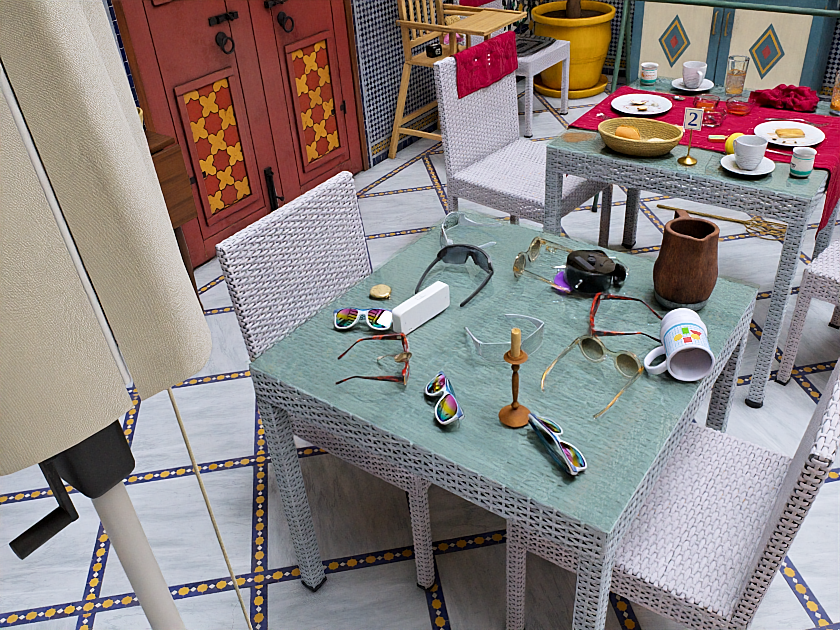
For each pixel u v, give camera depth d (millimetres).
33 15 488
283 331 1941
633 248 3275
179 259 657
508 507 1263
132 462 803
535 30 4845
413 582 1954
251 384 2679
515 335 1240
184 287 647
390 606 1899
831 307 2819
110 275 588
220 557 2061
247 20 3208
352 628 1855
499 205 2860
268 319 1846
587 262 1652
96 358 598
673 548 1454
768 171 2062
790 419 2345
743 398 2441
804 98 2489
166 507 2225
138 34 2812
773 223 3375
